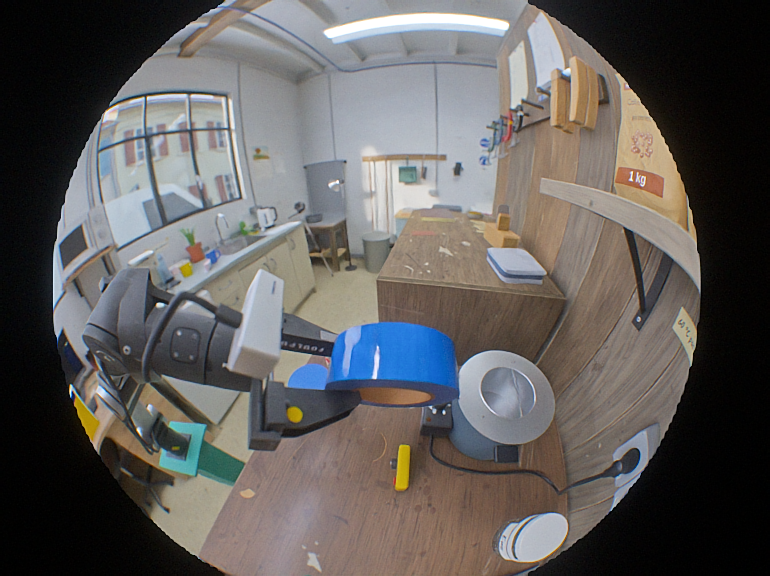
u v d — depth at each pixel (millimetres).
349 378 144
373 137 2273
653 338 125
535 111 411
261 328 111
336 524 203
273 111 1808
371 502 240
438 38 1172
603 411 195
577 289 351
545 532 86
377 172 2525
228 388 127
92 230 389
